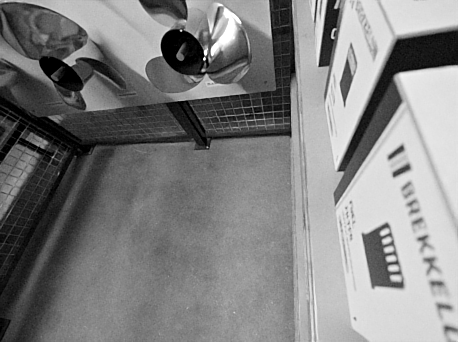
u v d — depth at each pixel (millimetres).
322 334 147
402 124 74
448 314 55
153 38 721
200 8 624
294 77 774
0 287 1102
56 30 650
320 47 246
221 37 597
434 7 90
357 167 122
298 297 458
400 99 75
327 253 169
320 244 174
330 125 213
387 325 91
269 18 631
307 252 174
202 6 619
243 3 602
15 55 836
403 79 76
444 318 57
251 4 603
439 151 61
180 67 639
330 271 163
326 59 258
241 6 609
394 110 79
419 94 72
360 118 132
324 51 249
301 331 430
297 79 273
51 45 668
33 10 593
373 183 100
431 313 62
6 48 811
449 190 56
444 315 57
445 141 62
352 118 144
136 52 775
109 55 797
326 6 208
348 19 144
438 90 71
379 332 99
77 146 1520
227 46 600
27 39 633
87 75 723
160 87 714
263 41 695
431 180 60
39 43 651
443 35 85
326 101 229
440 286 58
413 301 71
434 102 69
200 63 644
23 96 1055
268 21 639
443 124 65
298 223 530
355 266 132
